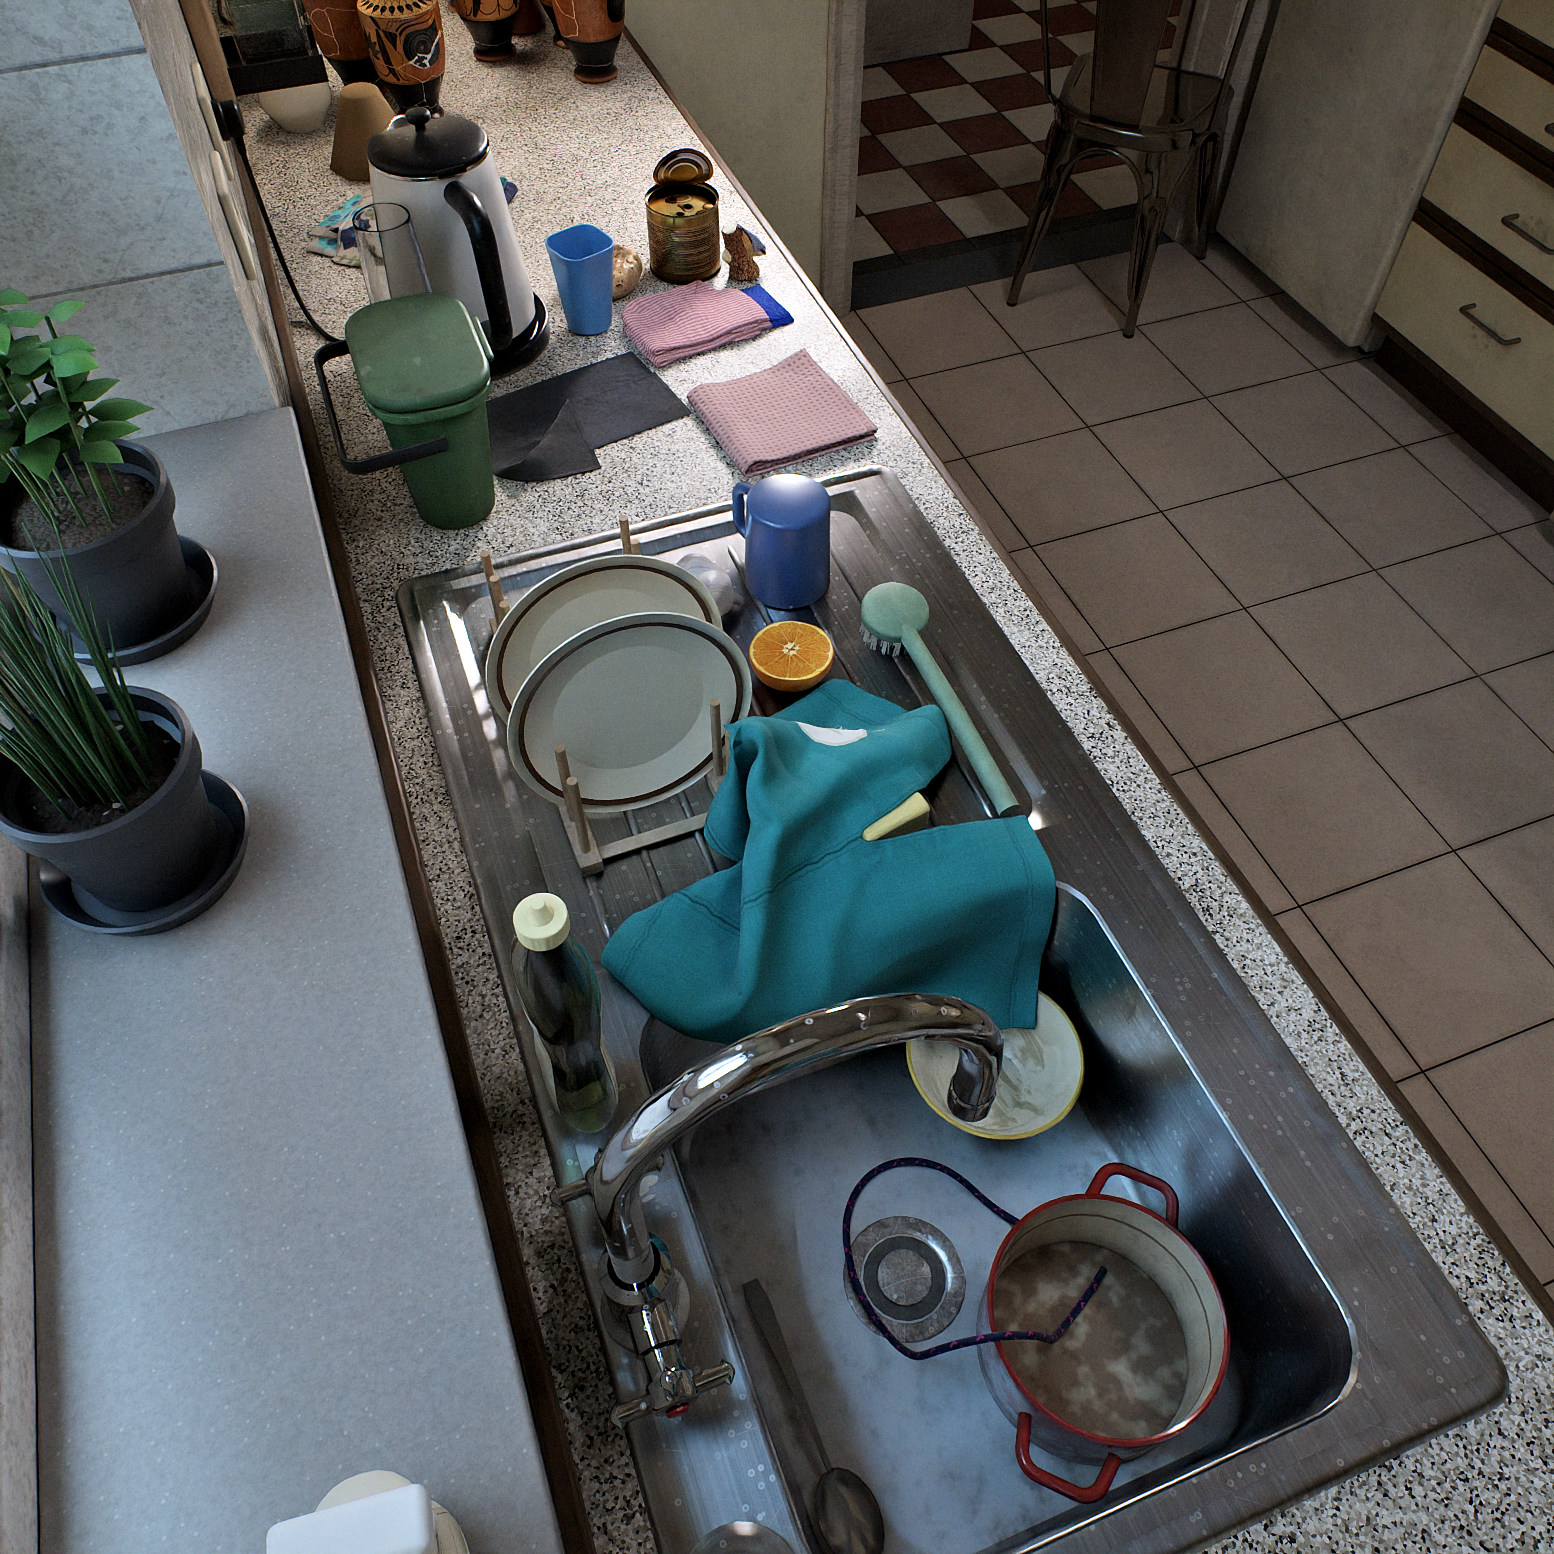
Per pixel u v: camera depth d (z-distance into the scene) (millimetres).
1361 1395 740
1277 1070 866
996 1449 876
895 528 1210
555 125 1724
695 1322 764
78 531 817
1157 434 2753
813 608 1149
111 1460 567
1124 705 2267
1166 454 2710
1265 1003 900
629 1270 679
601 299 1379
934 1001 589
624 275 1447
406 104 1699
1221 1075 864
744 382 1344
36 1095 675
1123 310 3051
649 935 908
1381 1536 698
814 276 2941
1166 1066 900
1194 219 3198
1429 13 2422
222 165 1134
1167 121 2728
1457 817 2114
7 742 667
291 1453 569
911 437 1301
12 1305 589
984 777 1005
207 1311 607
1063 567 2491
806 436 1280
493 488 1215
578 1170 822
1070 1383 896
